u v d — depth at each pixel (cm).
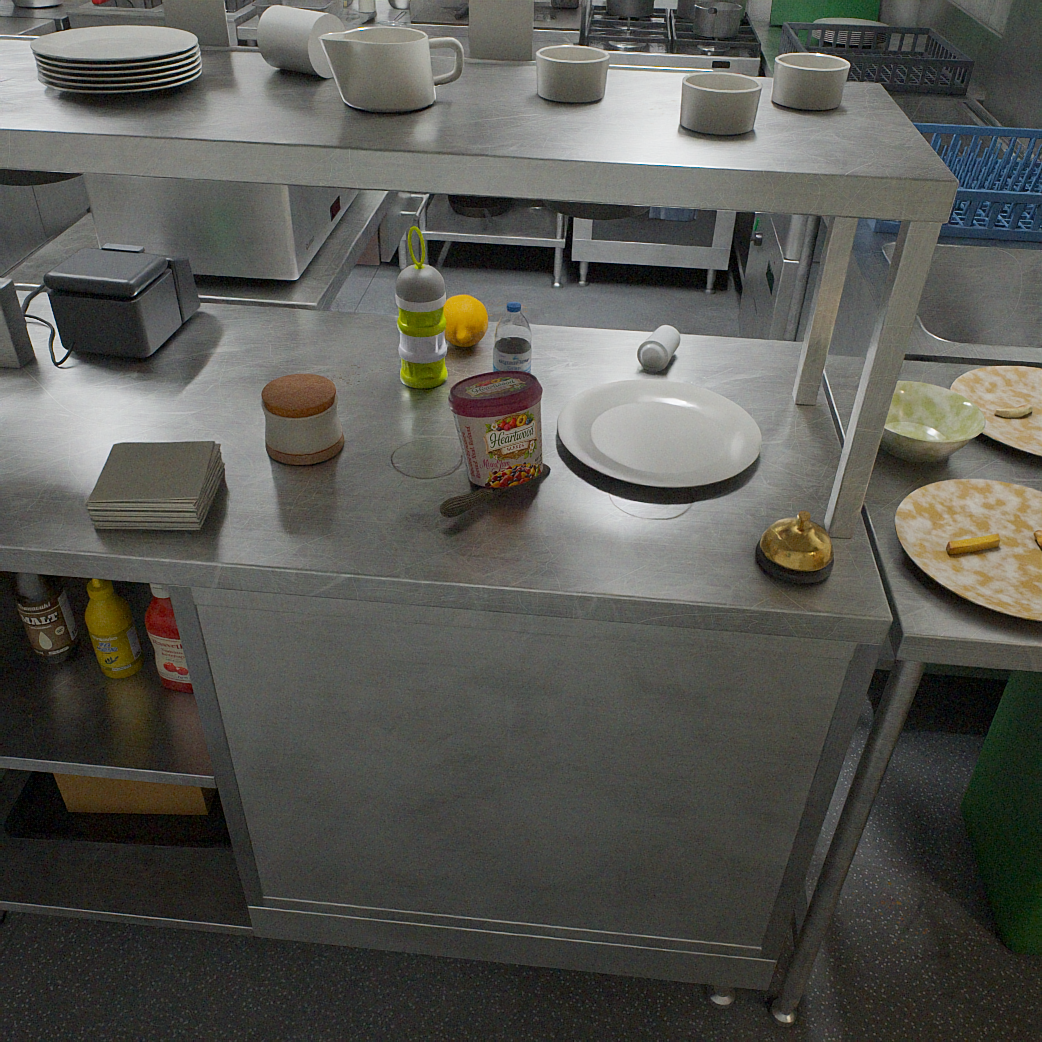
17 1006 158.5
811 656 108.9
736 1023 159.3
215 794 173.1
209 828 167.5
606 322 366.3
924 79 295.0
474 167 92.1
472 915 146.1
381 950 167.7
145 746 135.8
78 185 365.5
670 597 105.9
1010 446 133.3
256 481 121.3
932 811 193.5
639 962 149.0
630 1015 159.9
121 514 111.2
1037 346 206.1
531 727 120.4
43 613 141.9
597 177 91.6
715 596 106.2
